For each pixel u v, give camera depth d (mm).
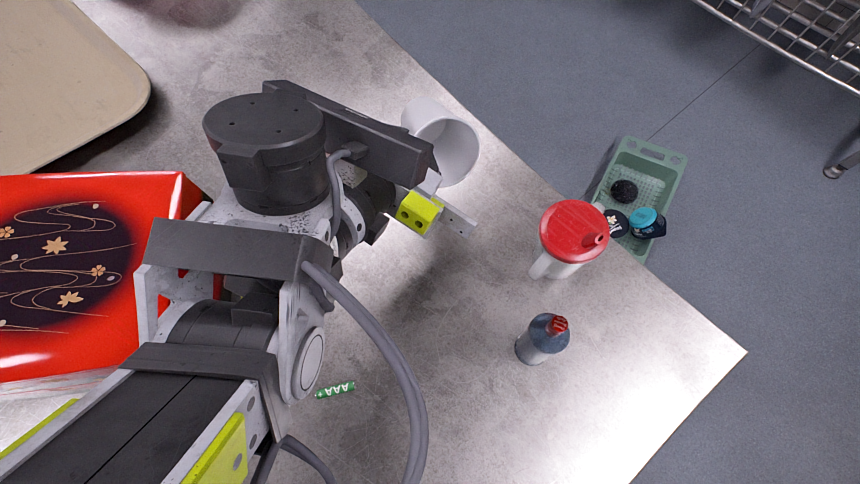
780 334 1422
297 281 226
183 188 479
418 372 527
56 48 684
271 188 258
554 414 511
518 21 1878
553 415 511
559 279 567
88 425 202
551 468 493
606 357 533
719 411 1344
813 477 1294
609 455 497
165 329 248
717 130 1681
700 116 1703
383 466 494
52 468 185
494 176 622
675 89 1748
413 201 368
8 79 664
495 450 498
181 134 645
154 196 469
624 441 502
